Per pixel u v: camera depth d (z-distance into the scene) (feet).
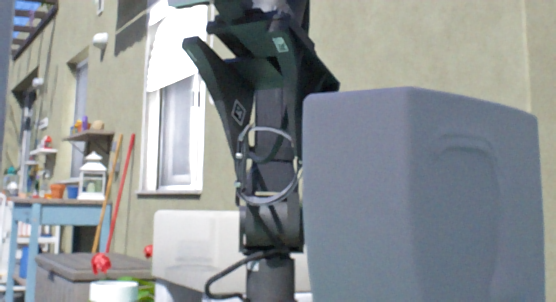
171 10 16.038
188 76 16.016
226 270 3.312
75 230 21.638
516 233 1.462
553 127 6.558
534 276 1.514
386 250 1.263
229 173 12.287
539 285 1.536
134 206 17.007
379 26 8.737
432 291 1.240
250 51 2.489
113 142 18.758
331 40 9.712
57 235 23.170
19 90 39.827
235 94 2.503
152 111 17.332
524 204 1.514
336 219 1.323
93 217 18.591
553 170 6.471
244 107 2.532
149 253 12.633
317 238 1.345
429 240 1.255
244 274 8.027
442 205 1.290
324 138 1.364
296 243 3.296
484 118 1.422
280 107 3.360
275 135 3.340
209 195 12.980
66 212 18.389
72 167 25.485
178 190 14.213
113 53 20.232
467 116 1.379
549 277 6.250
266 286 3.277
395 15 8.467
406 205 1.247
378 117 1.306
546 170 6.445
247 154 2.431
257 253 3.305
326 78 2.418
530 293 1.483
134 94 17.941
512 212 1.459
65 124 26.003
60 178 25.607
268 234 3.227
